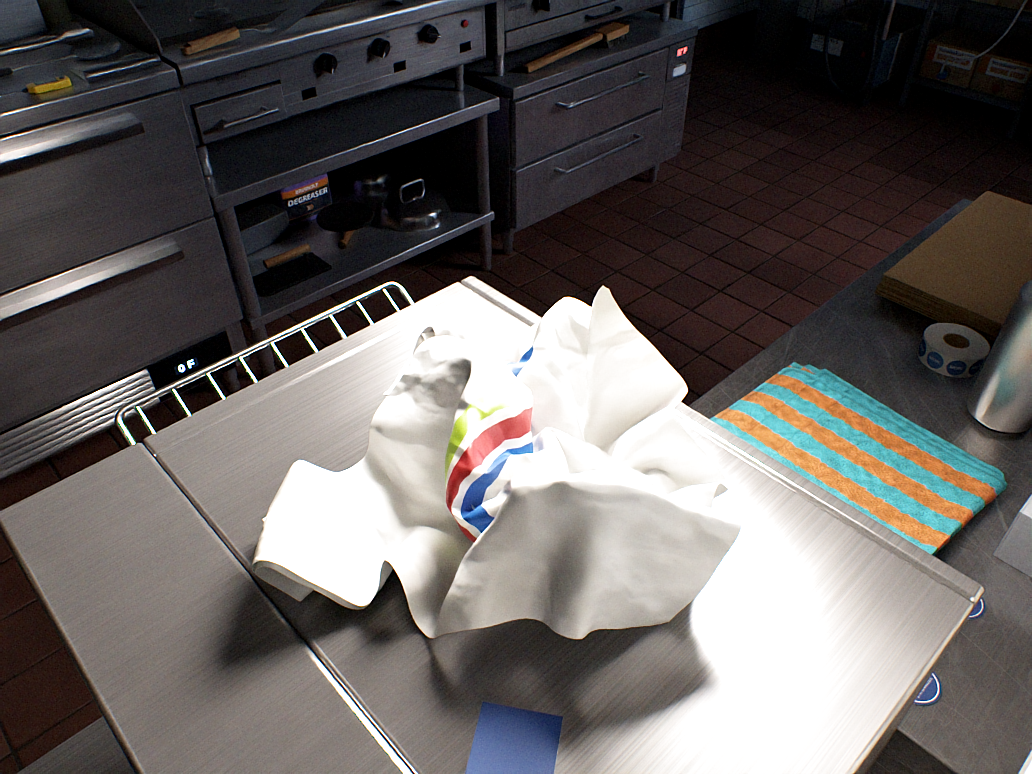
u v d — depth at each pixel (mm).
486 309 612
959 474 761
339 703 370
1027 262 1021
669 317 2514
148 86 1614
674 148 3113
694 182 3226
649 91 2786
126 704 370
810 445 792
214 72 1713
